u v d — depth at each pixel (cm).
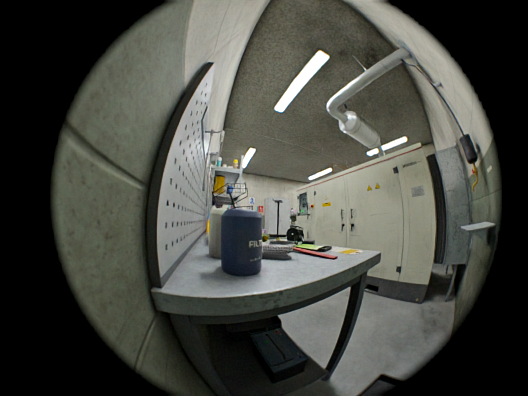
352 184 170.2
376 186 135.6
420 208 83.0
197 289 15.6
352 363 28.1
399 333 34.5
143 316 6.4
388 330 44.6
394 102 134.6
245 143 320.6
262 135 288.5
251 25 42.3
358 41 61.0
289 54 101.8
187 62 12.0
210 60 21.7
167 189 17.7
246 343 48.8
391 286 92.8
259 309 17.0
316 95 168.7
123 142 6.6
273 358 28.6
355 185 165.4
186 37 6.5
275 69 126.4
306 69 117.7
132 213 10.0
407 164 97.6
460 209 40.4
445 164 56.6
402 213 102.2
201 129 36.8
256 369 28.0
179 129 17.9
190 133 25.5
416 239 82.2
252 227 26.6
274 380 19.4
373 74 69.2
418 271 70.0
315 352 47.7
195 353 11.2
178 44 6.4
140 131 9.1
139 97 6.4
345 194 181.1
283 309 22.0
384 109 159.5
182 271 20.8
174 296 12.2
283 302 18.9
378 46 55.2
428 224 72.4
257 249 26.7
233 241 25.0
